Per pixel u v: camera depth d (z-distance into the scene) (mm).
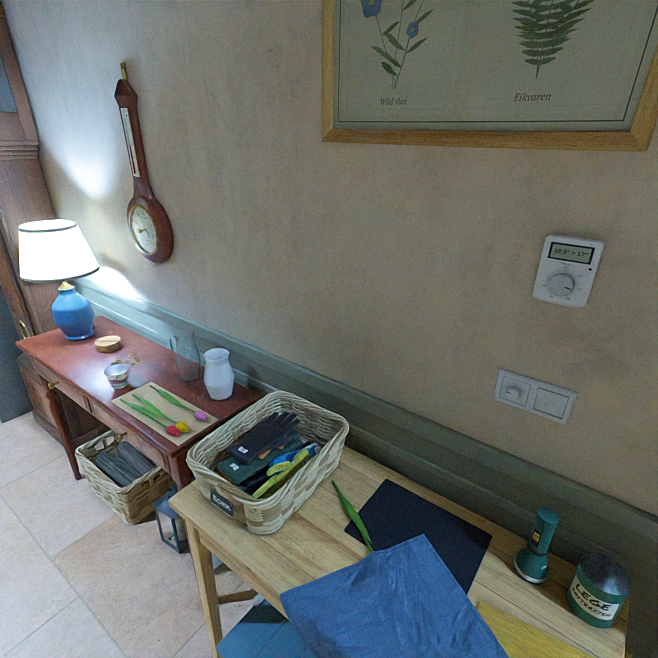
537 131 702
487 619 820
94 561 1739
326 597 859
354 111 894
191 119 1227
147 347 1754
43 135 1814
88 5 1332
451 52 746
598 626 818
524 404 895
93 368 1596
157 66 1237
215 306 1481
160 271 1624
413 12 762
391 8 782
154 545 1806
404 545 965
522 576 900
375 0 794
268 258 1232
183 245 1471
